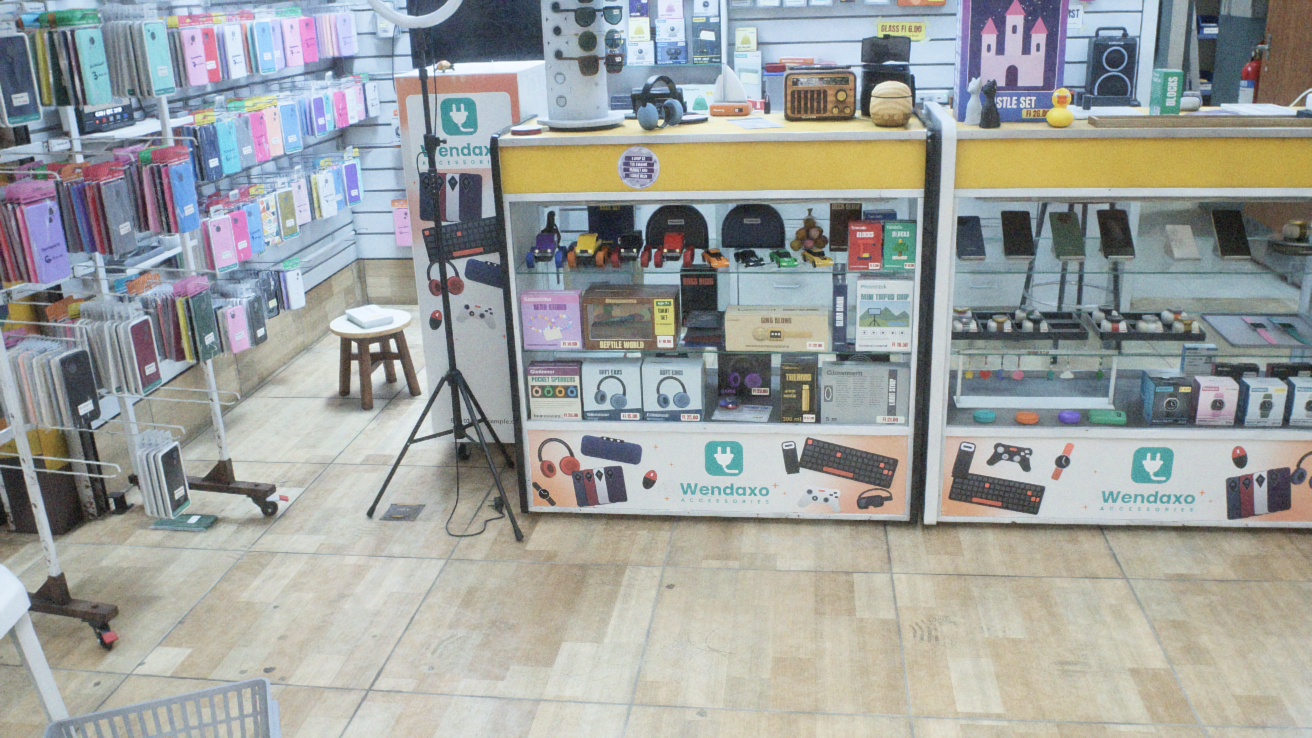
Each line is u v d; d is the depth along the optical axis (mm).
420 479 3350
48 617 2652
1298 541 2781
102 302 2630
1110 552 2776
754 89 4569
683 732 2178
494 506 3137
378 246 5126
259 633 2565
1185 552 2758
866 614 2556
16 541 3039
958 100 2708
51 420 2418
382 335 3858
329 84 4442
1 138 2792
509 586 2735
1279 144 2498
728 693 2293
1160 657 2341
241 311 3672
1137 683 2260
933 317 2734
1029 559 2762
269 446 3634
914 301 2730
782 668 2369
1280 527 2856
